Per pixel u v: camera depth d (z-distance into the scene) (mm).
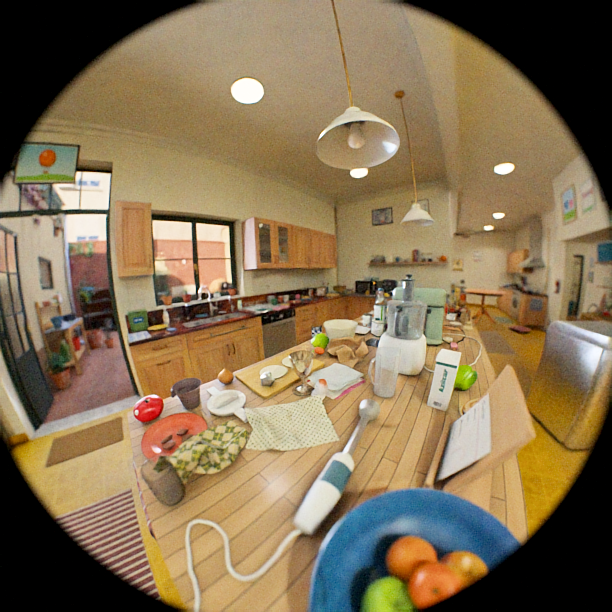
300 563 179
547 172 1498
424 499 217
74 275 4015
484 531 137
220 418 546
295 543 213
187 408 573
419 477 310
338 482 295
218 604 109
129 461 1011
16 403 785
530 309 3207
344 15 525
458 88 904
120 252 1309
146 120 1203
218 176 2184
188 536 201
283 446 439
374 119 377
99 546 397
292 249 2924
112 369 2444
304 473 362
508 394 261
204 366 1773
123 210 1269
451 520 180
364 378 763
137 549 467
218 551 188
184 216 2109
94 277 4502
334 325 1307
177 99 1082
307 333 2968
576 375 718
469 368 562
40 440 851
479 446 244
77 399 1562
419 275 3381
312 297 3559
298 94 1250
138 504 718
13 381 822
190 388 628
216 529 227
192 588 123
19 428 743
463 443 300
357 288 3920
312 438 468
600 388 514
